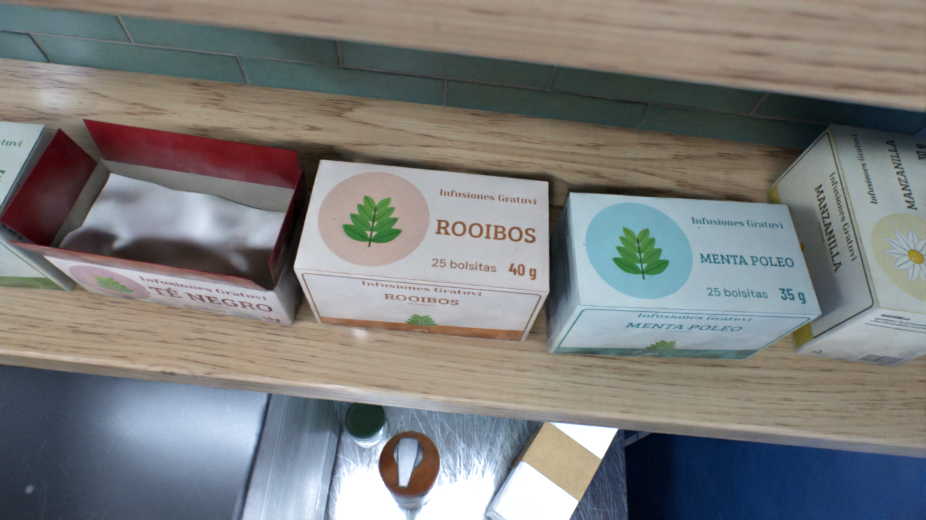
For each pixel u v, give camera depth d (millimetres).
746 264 285
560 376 326
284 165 305
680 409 322
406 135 405
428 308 295
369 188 290
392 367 321
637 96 401
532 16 88
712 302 273
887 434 324
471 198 292
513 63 384
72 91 402
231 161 307
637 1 84
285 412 559
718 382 332
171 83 413
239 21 93
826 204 333
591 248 283
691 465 1017
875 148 332
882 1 80
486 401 316
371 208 284
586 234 286
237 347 320
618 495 900
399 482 570
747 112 405
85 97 400
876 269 290
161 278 290
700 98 397
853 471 622
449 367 324
